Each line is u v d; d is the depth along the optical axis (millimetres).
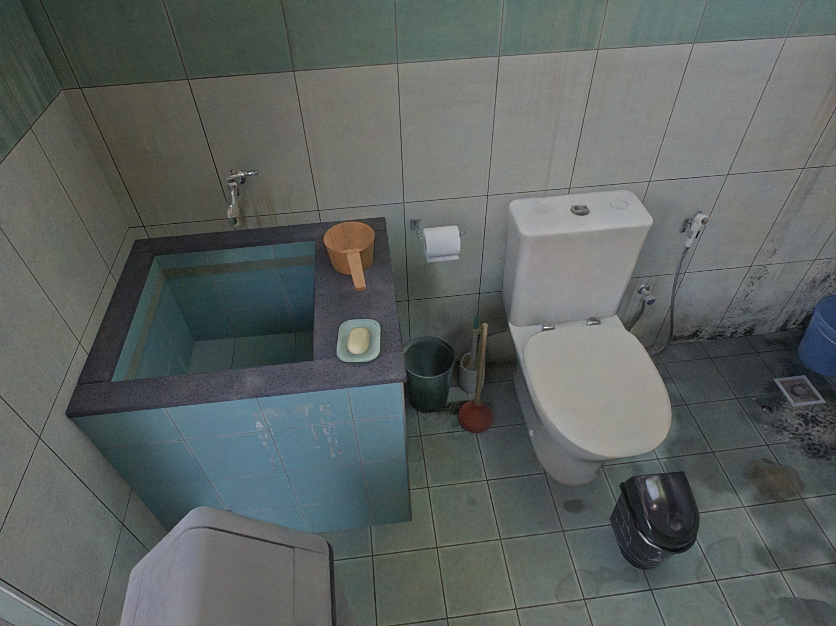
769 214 1777
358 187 1530
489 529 1698
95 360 1239
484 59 1318
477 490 1791
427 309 1909
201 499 1474
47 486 1057
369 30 1241
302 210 1563
